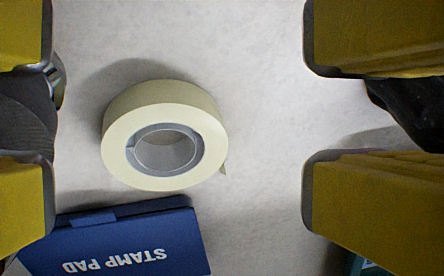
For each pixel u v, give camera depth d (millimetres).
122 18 166
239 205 253
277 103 206
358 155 73
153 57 180
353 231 61
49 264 242
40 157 71
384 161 64
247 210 258
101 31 168
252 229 271
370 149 78
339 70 73
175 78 188
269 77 196
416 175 54
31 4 63
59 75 166
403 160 64
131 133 180
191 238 244
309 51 73
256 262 299
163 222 230
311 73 198
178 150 208
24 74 70
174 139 211
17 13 60
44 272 247
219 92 197
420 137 168
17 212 60
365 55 58
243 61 188
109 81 184
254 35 180
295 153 231
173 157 205
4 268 109
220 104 202
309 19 73
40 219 67
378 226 55
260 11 173
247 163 231
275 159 232
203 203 247
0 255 55
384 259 53
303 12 74
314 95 207
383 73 69
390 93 186
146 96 177
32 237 64
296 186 250
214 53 183
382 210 54
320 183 70
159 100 174
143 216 226
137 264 254
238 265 298
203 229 264
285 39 184
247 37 180
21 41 61
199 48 180
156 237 238
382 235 54
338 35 64
